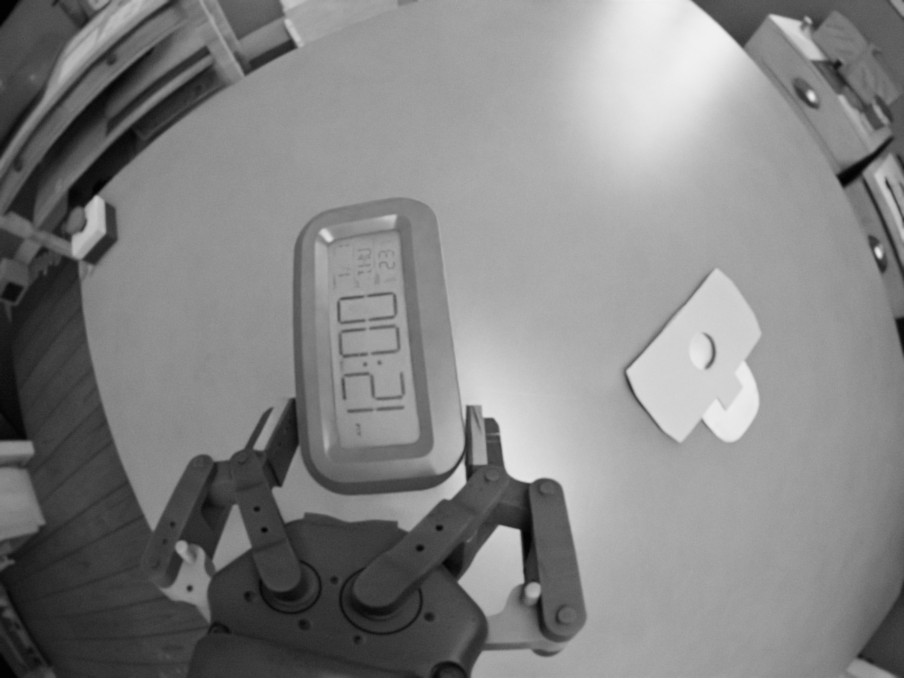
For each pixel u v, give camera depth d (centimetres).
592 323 40.5
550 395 39.5
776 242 42.8
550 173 42.7
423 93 43.9
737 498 38.2
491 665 35.1
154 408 38.1
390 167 42.3
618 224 42.1
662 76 46.0
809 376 40.4
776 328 41.1
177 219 41.2
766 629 35.0
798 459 38.8
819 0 41.7
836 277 42.7
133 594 94.3
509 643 8.5
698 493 38.3
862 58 35.7
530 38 46.0
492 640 8.5
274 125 43.1
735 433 38.3
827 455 38.9
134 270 40.3
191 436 37.9
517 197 42.1
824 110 54.2
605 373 39.9
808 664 32.6
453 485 38.1
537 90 44.4
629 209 42.4
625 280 41.2
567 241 41.6
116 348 38.8
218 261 40.6
